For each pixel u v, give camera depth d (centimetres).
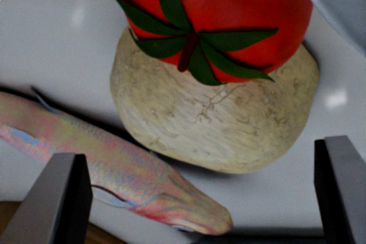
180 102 24.0
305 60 25.5
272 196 40.6
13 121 37.9
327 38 25.2
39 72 35.9
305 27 19.7
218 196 43.5
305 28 19.8
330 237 12.0
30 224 11.6
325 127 31.1
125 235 60.0
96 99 36.5
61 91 37.1
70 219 12.1
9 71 37.1
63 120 38.0
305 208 40.6
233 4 18.1
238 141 24.6
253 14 18.3
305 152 34.0
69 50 32.6
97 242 60.2
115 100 26.6
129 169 37.1
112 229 59.7
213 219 37.8
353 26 12.7
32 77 36.7
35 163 50.2
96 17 29.1
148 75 24.3
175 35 19.8
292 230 44.8
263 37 18.7
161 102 24.4
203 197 38.1
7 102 38.4
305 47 26.2
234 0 18.1
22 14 31.0
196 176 41.6
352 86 27.5
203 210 37.7
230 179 40.3
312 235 44.5
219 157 25.5
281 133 25.2
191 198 37.5
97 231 60.4
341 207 11.9
